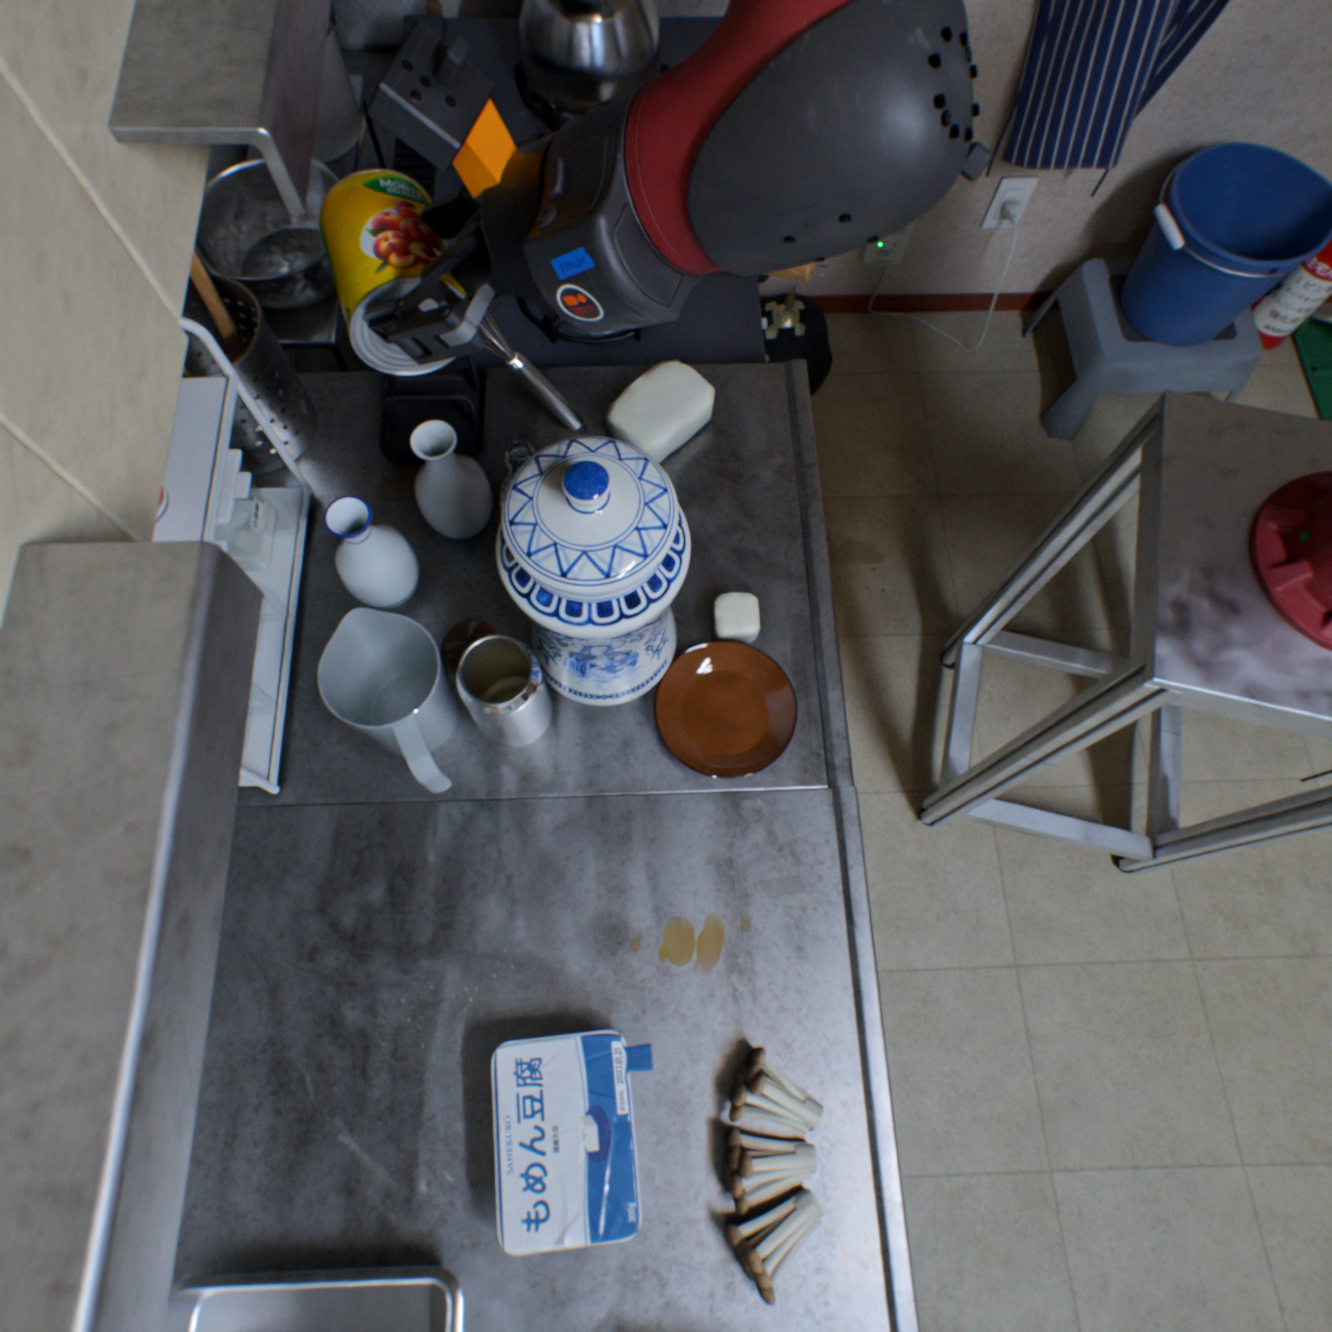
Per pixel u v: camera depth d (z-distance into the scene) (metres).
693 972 0.744
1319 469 0.971
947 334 2.031
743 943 0.753
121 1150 0.131
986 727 1.708
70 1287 0.124
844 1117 0.708
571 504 0.578
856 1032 0.730
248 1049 0.717
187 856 0.151
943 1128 1.467
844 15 0.316
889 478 1.895
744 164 0.347
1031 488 1.894
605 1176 0.649
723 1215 0.683
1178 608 0.910
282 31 0.213
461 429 0.919
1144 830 1.645
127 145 0.207
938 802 1.558
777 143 0.336
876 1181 0.692
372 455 0.911
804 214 0.351
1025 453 1.924
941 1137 1.462
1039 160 1.577
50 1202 0.128
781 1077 0.700
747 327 1.075
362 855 0.772
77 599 0.160
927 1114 1.473
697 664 0.826
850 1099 0.713
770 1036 0.728
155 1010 0.140
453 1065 0.716
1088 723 1.022
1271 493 0.960
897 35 0.316
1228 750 1.701
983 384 1.985
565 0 1.063
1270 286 1.599
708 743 0.805
